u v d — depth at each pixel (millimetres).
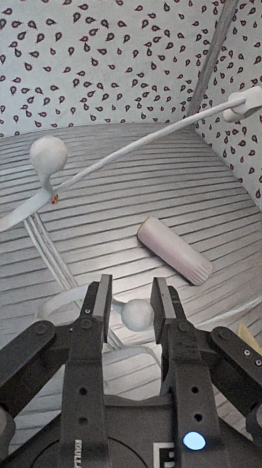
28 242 429
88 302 87
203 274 405
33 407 226
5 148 613
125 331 361
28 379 51
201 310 420
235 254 528
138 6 406
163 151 756
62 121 720
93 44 492
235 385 58
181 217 568
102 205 539
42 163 72
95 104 713
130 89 706
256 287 474
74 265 424
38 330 58
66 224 481
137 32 496
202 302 428
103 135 752
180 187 645
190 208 597
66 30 413
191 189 651
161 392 59
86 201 537
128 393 285
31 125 670
